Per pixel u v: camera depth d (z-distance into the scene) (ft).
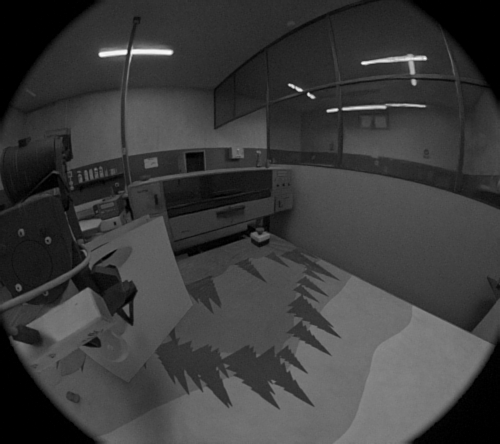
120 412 0.313
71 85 3.168
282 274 1.871
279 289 1.634
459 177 1.770
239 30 3.835
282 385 0.705
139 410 0.389
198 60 5.914
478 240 1.448
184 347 0.963
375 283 4.414
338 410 0.457
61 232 0.187
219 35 4.063
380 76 2.513
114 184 8.410
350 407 0.450
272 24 3.433
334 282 1.658
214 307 1.401
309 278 1.769
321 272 1.853
